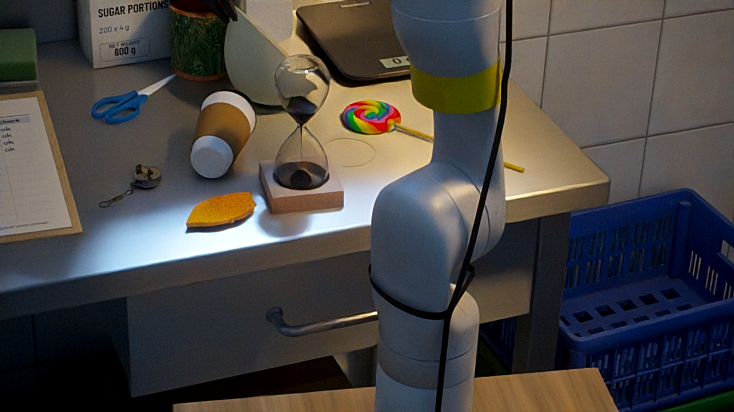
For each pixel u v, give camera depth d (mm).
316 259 1685
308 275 1727
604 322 2519
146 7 1959
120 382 2119
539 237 1836
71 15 2022
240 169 1776
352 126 1860
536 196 1761
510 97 1954
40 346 2269
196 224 1659
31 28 1989
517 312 1873
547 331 1910
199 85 1946
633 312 2546
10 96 1894
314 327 1710
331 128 1866
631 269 2601
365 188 1752
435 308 1354
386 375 1423
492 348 2464
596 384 1659
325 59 2022
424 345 1382
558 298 1891
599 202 1802
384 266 1372
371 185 1758
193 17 1907
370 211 1711
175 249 1631
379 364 1433
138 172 1738
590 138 2479
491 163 1317
